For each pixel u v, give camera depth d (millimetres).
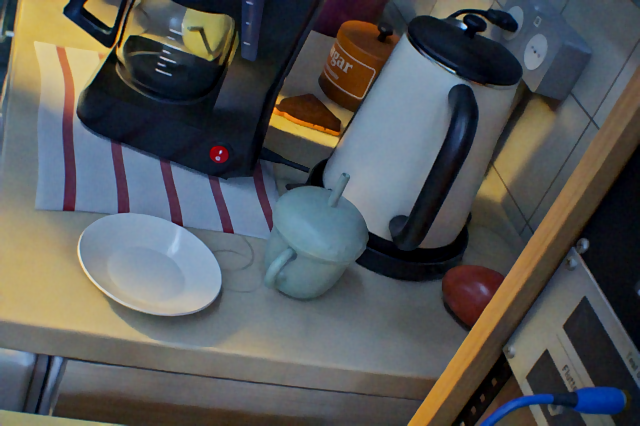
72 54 1010
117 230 782
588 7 1031
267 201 928
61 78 961
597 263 513
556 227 532
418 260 919
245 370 752
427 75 827
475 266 884
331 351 786
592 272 516
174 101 912
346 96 1160
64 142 871
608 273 503
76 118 912
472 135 775
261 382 767
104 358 710
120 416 756
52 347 691
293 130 1070
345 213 792
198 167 911
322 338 795
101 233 768
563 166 1028
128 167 882
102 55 1034
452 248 961
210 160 903
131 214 797
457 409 616
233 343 746
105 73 904
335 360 779
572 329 523
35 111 896
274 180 965
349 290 866
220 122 883
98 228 768
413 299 895
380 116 866
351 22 1184
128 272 756
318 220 772
